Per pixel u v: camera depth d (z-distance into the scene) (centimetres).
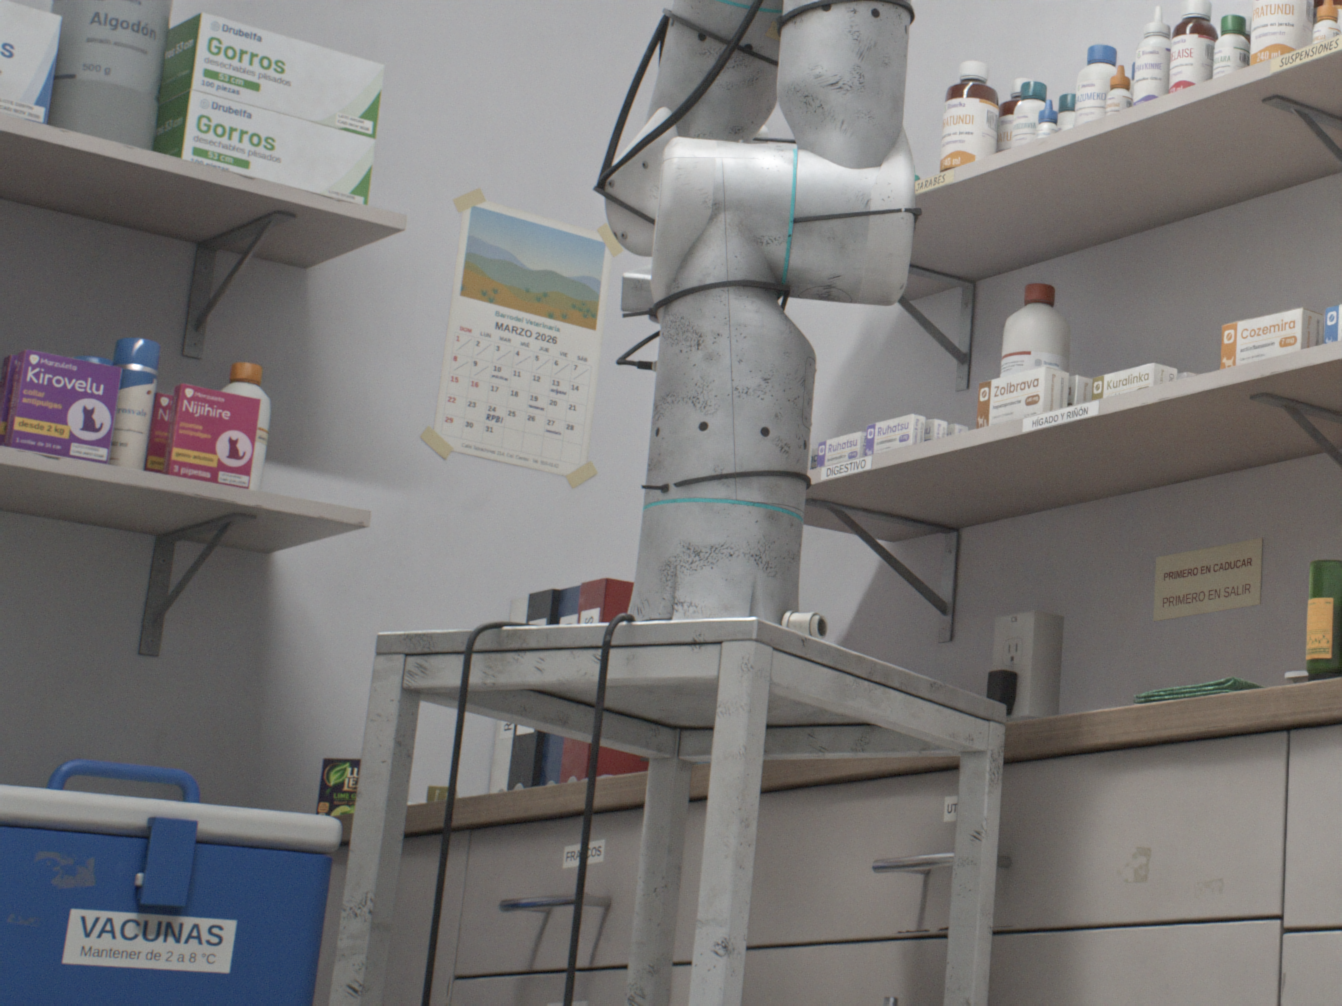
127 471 330.9
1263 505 326.5
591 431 395.7
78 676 348.5
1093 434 317.4
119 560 353.5
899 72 256.4
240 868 317.6
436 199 387.0
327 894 324.0
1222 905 238.6
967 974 247.2
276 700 362.6
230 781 357.6
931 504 353.4
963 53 386.3
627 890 302.2
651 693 245.5
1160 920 243.7
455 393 384.0
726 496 240.9
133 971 309.5
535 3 401.2
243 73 350.8
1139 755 249.6
